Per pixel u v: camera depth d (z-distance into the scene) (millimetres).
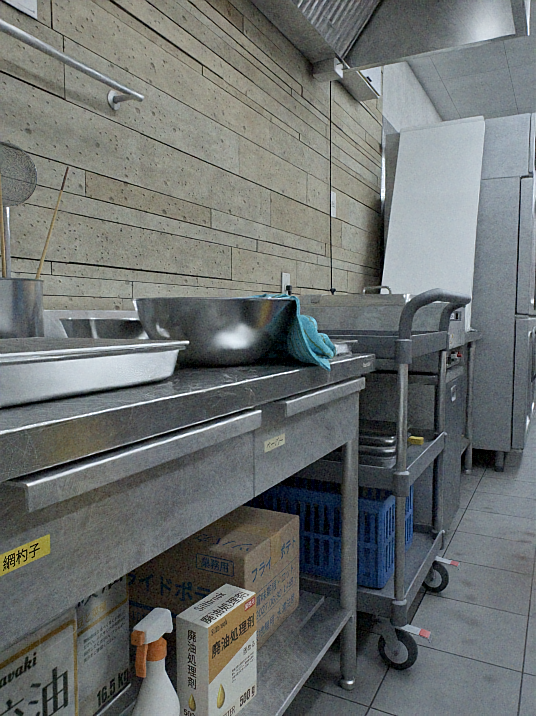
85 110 1343
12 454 449
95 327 1107
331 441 1165
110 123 1418
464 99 4628
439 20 2395
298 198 2432
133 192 1505
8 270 1047
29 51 1203
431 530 1879
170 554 1194
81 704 949
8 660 627
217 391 715
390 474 1382
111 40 1413
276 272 2273
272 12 2080
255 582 1153
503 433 3191
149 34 1543
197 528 736
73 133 1313
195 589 1169
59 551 532
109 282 1437
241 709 1006
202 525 747
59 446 491
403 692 1357
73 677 713
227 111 1902
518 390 3144
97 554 576
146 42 1529
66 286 1313
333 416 1170
